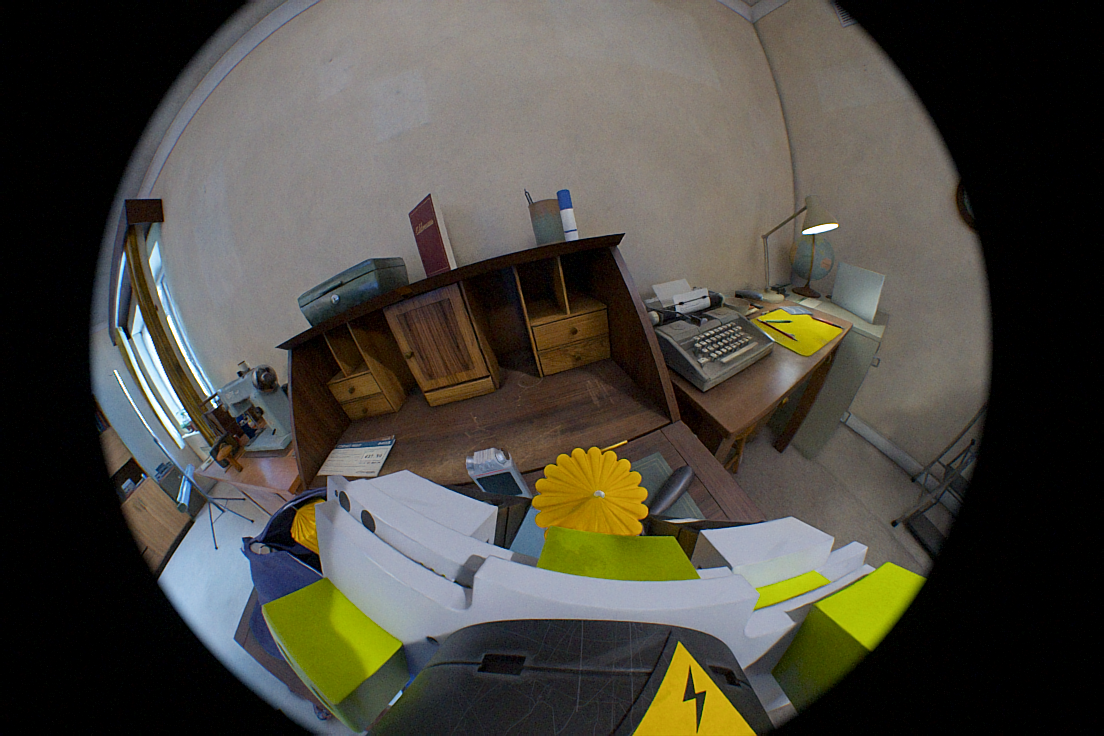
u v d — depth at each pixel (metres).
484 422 0.400
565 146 0.470
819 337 0.343
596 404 0.383
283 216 0.358
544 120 0.428
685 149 0.495
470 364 0.447
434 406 0.478
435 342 0.414
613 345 0.482
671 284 0.589
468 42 0.265
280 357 0.532
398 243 0.505
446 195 0.480
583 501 0.081
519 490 0.203
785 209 0.626
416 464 0.320
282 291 0.451
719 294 0.537
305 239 0.417
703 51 0.282
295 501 0.118
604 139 0.470
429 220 0.404
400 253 0.518
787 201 0.607
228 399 0.288
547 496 0.092
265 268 0.398
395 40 0.201
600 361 0.511
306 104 0.216
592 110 0.424
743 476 0.652
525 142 0.452
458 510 0.051
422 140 0.397
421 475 0.297
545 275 0.588
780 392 0.279
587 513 0.078
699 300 0.519
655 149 0.492
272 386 0.360
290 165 0.296
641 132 0.464
